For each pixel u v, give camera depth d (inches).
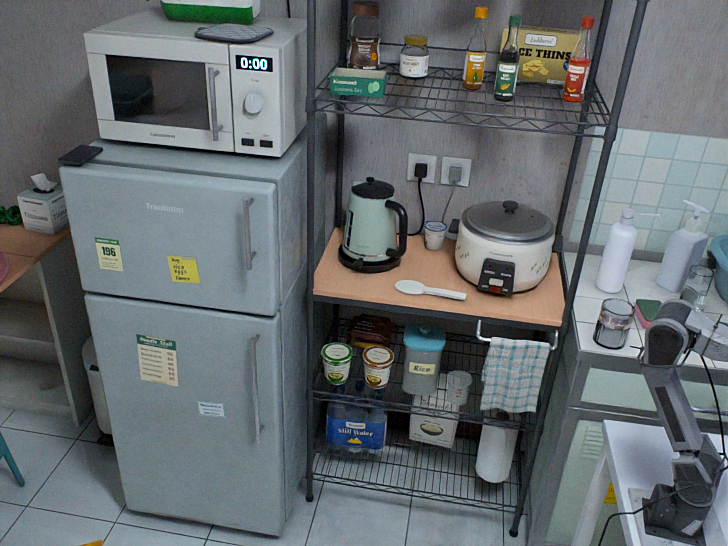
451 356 90.52
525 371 67.74
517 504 80.25
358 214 70.59
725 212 74.12
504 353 66.82
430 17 69.28
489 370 68.37
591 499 59.75
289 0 70.88
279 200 59.52
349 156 78.56
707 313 68.60
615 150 72.80
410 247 78.21
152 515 83.17
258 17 65.75
